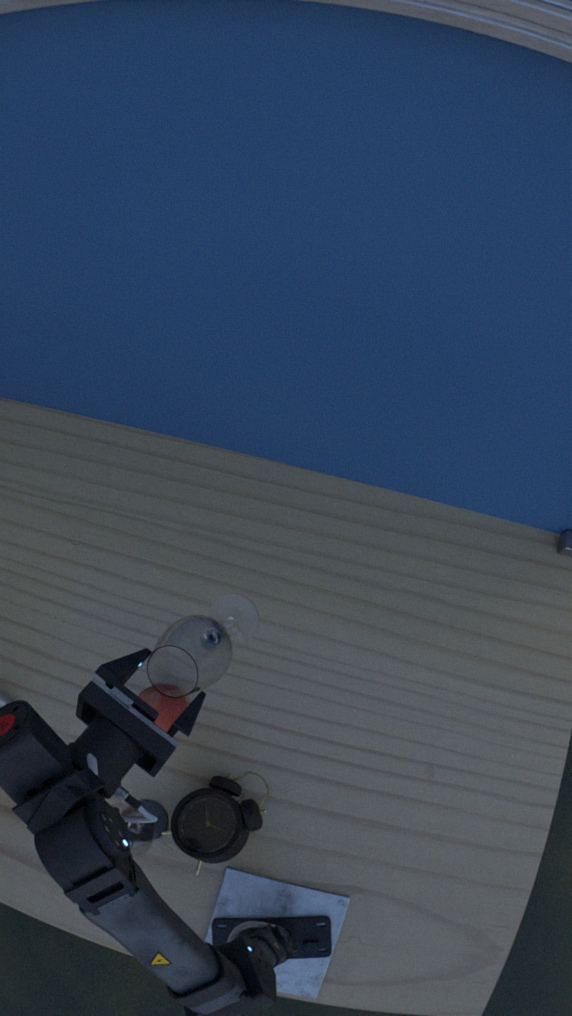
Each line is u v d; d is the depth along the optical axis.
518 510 1.073
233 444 1.146
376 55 0.404
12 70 0.467
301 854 0.936
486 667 1.035
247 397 0.976
